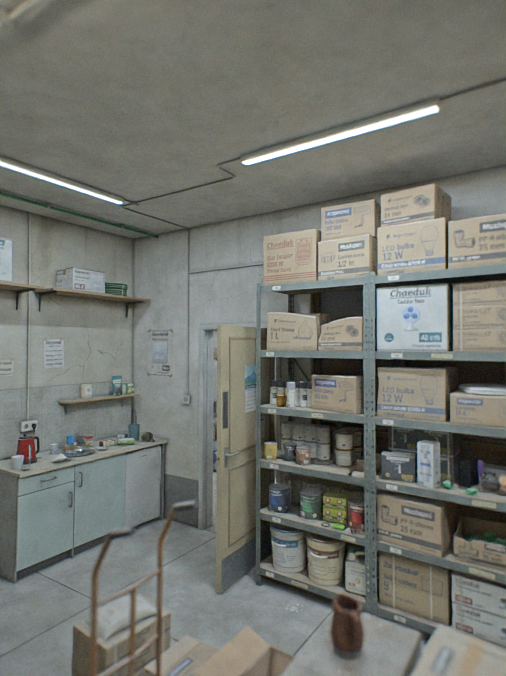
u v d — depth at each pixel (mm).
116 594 1831
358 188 3624
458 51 1972
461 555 2785
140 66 2070
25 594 3468
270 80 2170
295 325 3526
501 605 2677
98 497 4236
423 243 2956
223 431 3491
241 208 4142
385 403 3072
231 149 2915
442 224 2892
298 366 4019
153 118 2530
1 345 4081
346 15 1757
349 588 3209
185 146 2875
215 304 4617
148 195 3799
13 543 3645
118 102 2370
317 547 3329
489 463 3278
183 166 3190
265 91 2262
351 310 3882
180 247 4903
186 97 2318
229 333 3572
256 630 3017
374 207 3242
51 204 4061
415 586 2958
